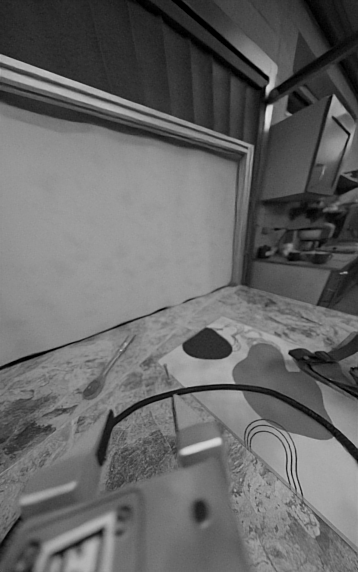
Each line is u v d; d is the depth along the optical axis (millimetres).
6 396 413
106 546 50
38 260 454
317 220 1853
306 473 251
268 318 667
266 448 282
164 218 620
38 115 364
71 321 571
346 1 847
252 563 188
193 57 585
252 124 851
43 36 390
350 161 1917
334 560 187
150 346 555
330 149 921
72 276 519
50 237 450
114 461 281
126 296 673
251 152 682
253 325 628
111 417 108
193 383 409
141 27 480
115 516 56
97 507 59
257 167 967
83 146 423
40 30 385
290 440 290
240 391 381
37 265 457
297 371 421
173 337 593
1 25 353
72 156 422
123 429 326
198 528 52
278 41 782
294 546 196
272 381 399
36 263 454
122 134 459
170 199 609
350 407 333
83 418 351
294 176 949
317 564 185
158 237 641
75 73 440
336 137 909
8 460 292
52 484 67
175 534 51
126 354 526
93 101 364
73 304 554
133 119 422
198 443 77
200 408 354
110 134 442
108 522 55
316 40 918
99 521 55
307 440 288
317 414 315
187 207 671
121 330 658
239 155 688
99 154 443
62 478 69
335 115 802
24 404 390
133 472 267
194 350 519
